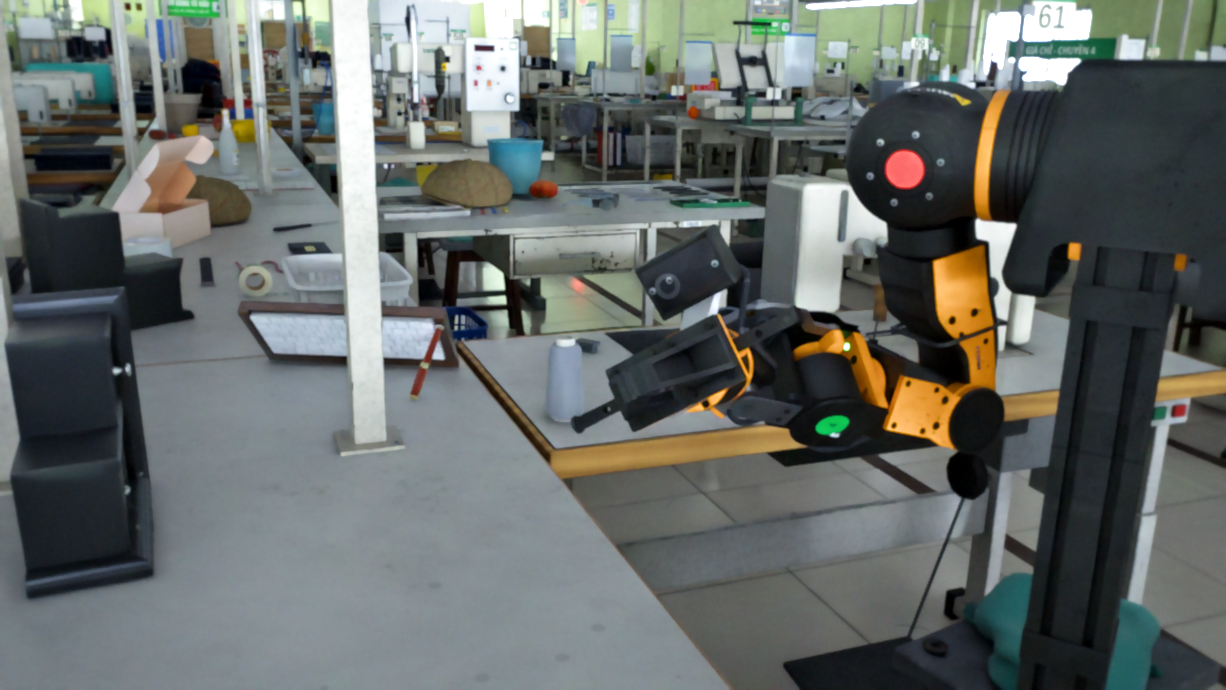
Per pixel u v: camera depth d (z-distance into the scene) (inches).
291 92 203.23
